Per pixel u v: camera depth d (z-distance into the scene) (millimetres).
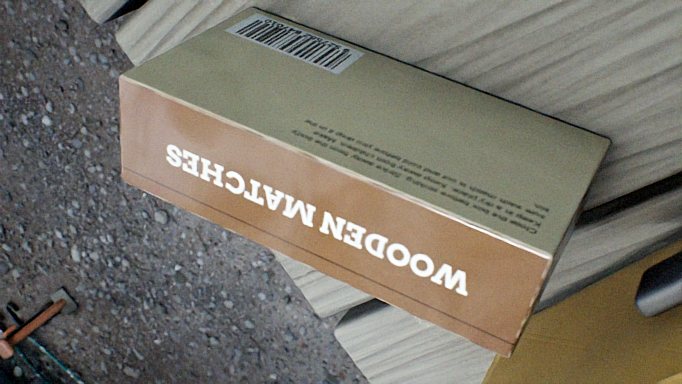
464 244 198
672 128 231
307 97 229
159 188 236
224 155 219
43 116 1571
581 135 237
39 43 1488
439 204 198
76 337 1855
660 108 229
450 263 202
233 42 249
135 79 222
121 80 222
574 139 235
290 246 223
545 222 199
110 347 1814
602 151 232
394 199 201
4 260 1841
